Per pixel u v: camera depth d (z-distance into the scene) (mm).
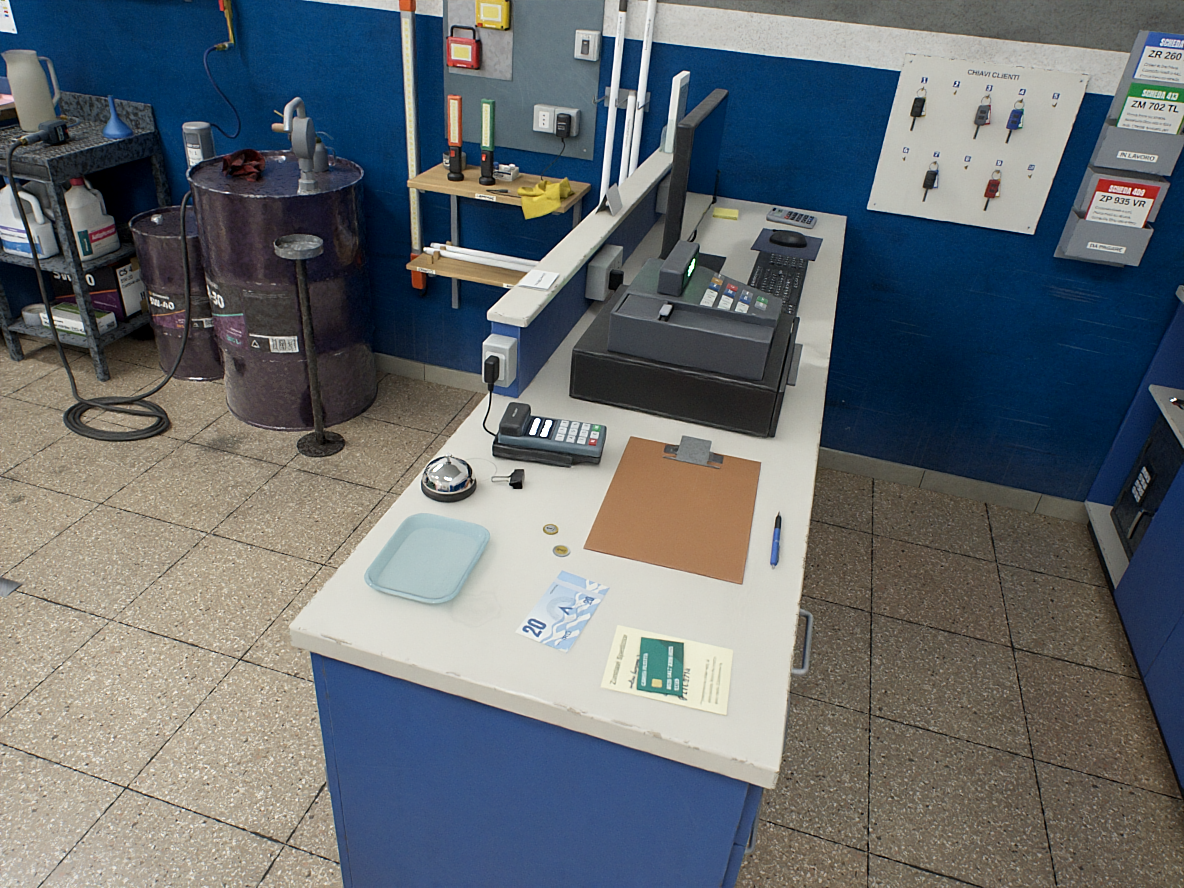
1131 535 2575
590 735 998
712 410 1487
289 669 2175
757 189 2765
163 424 3078
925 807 1968
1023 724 2200
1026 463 2959
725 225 2528
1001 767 2079
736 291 1646
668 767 986
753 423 1477
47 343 3557
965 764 2079
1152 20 2253
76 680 2096
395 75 2928
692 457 1408
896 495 3060
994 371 2834
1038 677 2346
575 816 1085
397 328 3449
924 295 2777
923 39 2425
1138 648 2294
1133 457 2803
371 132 3058
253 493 2789
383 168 3115
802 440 1497
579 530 1233
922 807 1967
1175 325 2568
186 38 3087
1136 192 2383
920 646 2415
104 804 1823
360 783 1193
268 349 2943
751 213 2653
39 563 2436
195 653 2197
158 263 3125
